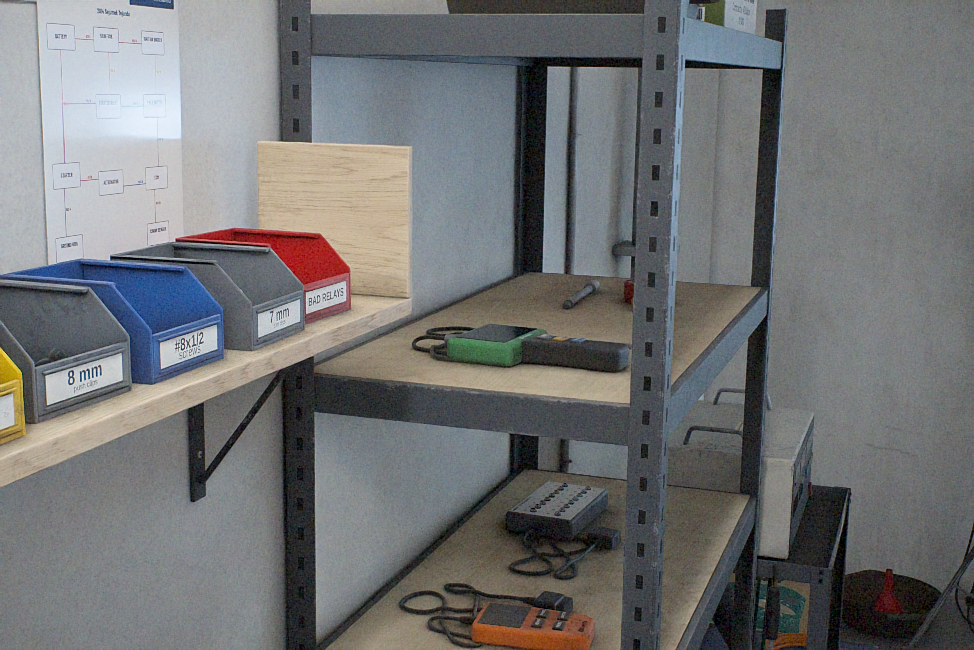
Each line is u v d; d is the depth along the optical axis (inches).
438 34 56.13
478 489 90.76
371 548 73.60
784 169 171.69
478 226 86.54
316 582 67.11
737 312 79.53
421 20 56.28
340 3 64.60
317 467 66.18
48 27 43.79
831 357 173.86
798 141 170.48
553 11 57.05
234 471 58.18
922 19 162.99
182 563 54.62
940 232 166.61
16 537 44.39
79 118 45.73
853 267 170.92
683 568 78.21
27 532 44.92
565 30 54.27
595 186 115.01
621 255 122.47
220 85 54.56
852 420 174.38
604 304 81.59
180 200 52.20
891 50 164.81
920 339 169.68
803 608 163.16
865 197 168.91
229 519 58.08
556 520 82.06
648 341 55.22
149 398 36.87
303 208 55.05
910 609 169.67
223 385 40.47
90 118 46.32
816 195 170.91
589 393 58.30
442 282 81.00
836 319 172.79
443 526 84.58
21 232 43.43
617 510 88.57
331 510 68.16
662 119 53.41
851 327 172.33
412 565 78.07
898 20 163.93
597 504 86.37
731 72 171.80
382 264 54.29
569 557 79.70
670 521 86.53
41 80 43.66
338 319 49.34
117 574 50.21
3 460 31.03
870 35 165.33
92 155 46.59
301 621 63.40
